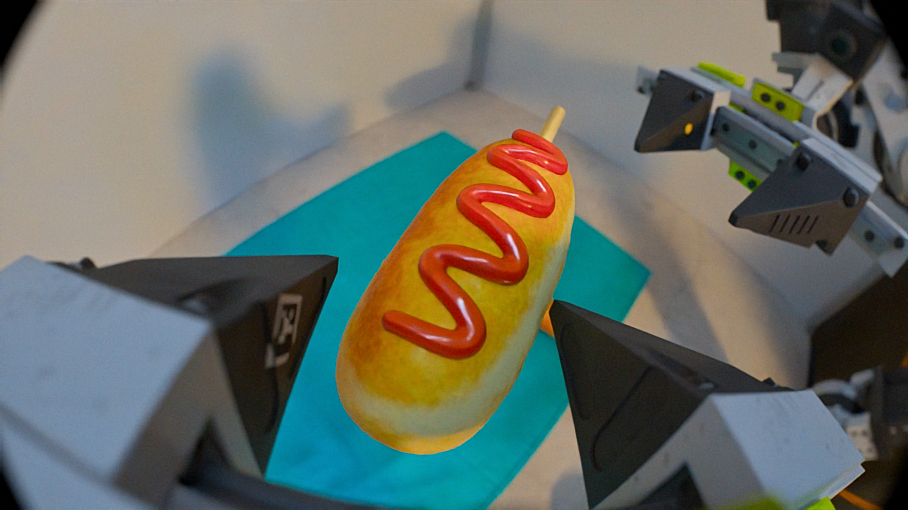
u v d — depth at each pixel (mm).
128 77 263
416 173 589
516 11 613
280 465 303
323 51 477
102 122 266
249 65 398
